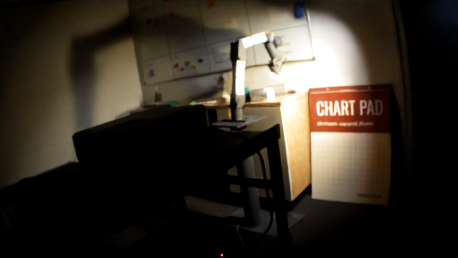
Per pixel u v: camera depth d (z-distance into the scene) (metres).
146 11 2.819
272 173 0.779
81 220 0.407
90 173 0.482
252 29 2.170
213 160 0.567
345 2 1.698
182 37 2.617
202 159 0.628
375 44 1.672
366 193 1.858
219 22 2.330
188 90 2.773
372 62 1.720
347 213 1.811
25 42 2.130
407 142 1.693
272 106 1.803
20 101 2.140
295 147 1.916
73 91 2.576
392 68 1.648
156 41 2.842
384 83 1.709
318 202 2.046
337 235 1.602
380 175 1.786
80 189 0.441
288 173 1.859
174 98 2.921
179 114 0.715
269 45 1.809
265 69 2.222
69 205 0.390
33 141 2.253
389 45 1.616
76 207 0.394
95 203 0.469
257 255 0.778
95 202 0.473
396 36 1.552
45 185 0.447
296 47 2.003
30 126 2.229
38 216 0.431
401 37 1.538
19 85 2.123
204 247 0.857
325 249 1.500
